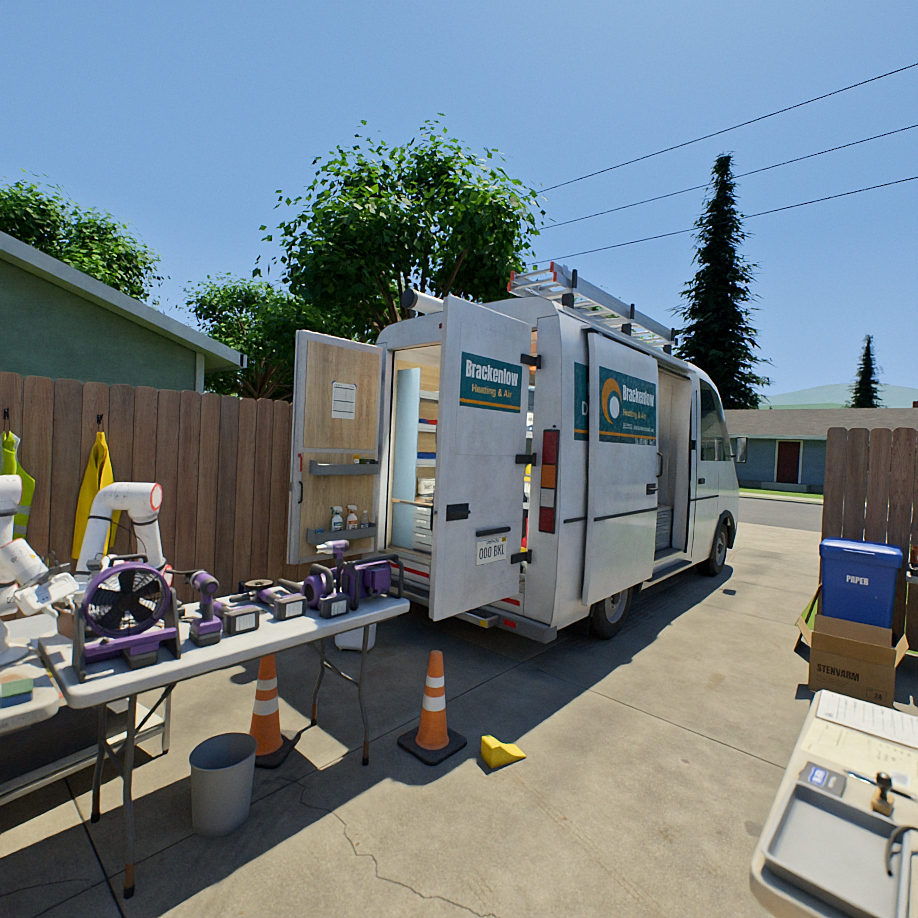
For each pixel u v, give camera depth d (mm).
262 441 4056
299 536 3711
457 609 2779
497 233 9071
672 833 1945
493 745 2298
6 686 1358
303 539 3733
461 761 2327
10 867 1662
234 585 3938
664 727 2695
